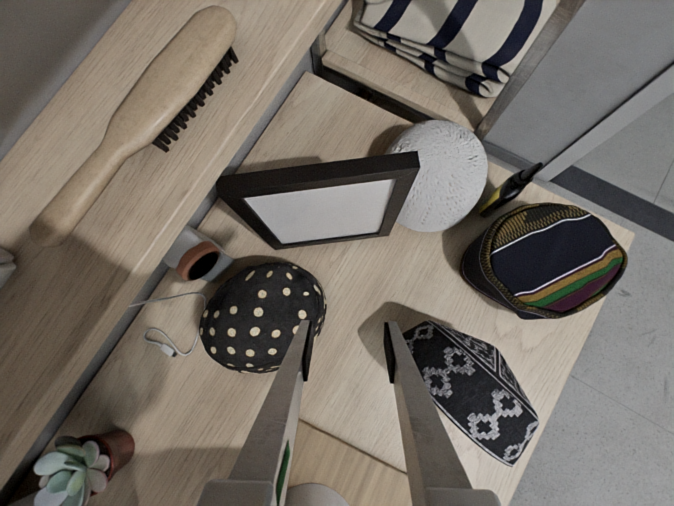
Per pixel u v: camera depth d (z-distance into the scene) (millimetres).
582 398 1276
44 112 301
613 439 1244
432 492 89
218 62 275
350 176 336
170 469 544
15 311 266
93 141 292
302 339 165
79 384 561
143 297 594
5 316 266
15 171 291
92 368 570
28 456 541
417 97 628
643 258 1365
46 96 301
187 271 472
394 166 335
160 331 585
